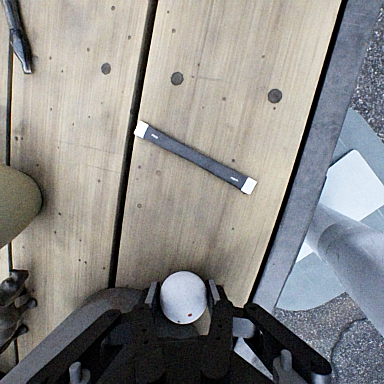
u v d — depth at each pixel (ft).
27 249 0.698
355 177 1.343
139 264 0.621
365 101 2.066
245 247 0.548
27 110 0.588
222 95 0.484
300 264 1.566
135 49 0.496
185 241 0.576
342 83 0.435
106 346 0.373
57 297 0.717
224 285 0.582
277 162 0.491
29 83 0.569
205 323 0.621
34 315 0.765
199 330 0.630
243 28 0.445
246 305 0.414
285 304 1.655
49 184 0.624
